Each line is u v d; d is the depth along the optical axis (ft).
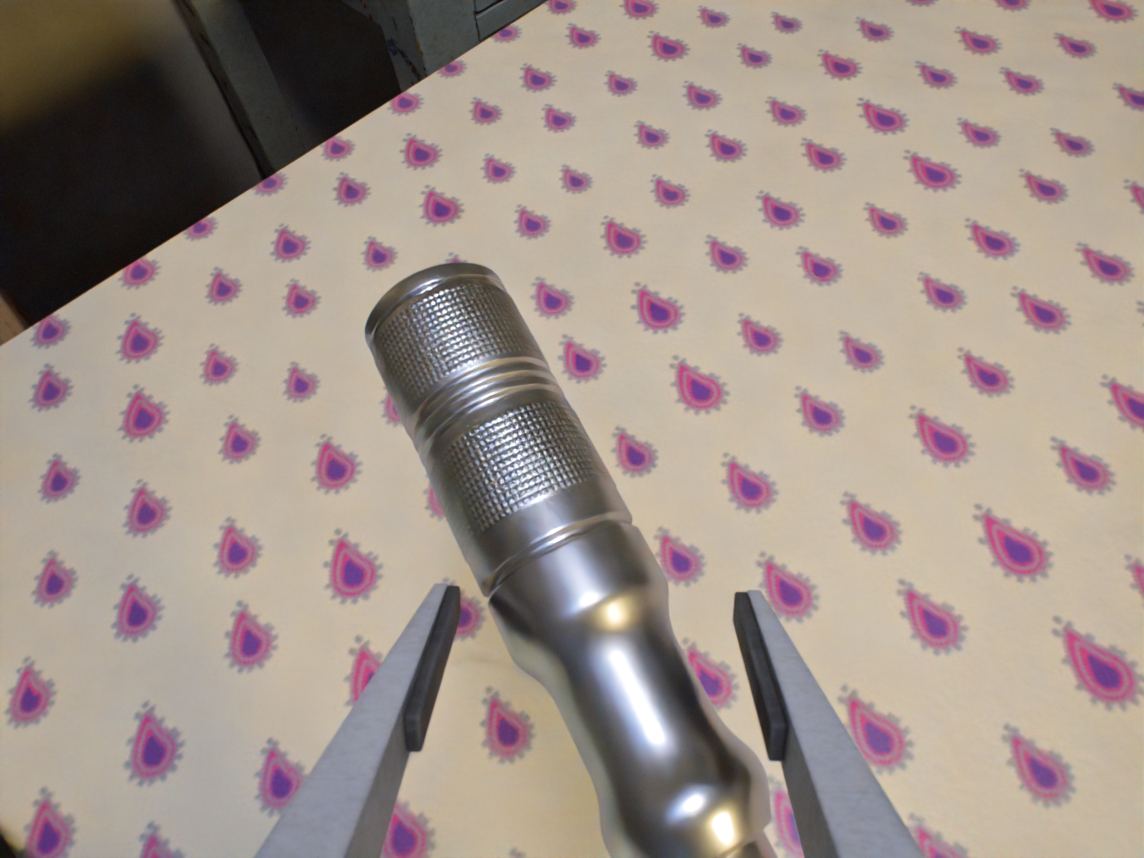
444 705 0.832
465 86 1.389
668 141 1.265
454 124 1.336
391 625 0.883
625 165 1.245
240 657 0.880
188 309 1.166
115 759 0.834
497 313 0.459
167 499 0.996
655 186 1.214
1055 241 1.087
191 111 3.802
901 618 0.837
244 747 0.828
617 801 0.370
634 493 0.942
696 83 1.336
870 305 1.058
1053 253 1.076
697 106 1.304
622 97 1.334
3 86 3.253
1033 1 1.369
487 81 1.390
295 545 0.946
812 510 0.910
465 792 0.786
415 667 0.367
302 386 1.072
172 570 0.944
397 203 1.246
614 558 0.398
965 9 1.375
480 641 0.865
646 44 1.405
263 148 3.816
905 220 1.132
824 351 1.025
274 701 0.850
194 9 3.281
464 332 0.444
